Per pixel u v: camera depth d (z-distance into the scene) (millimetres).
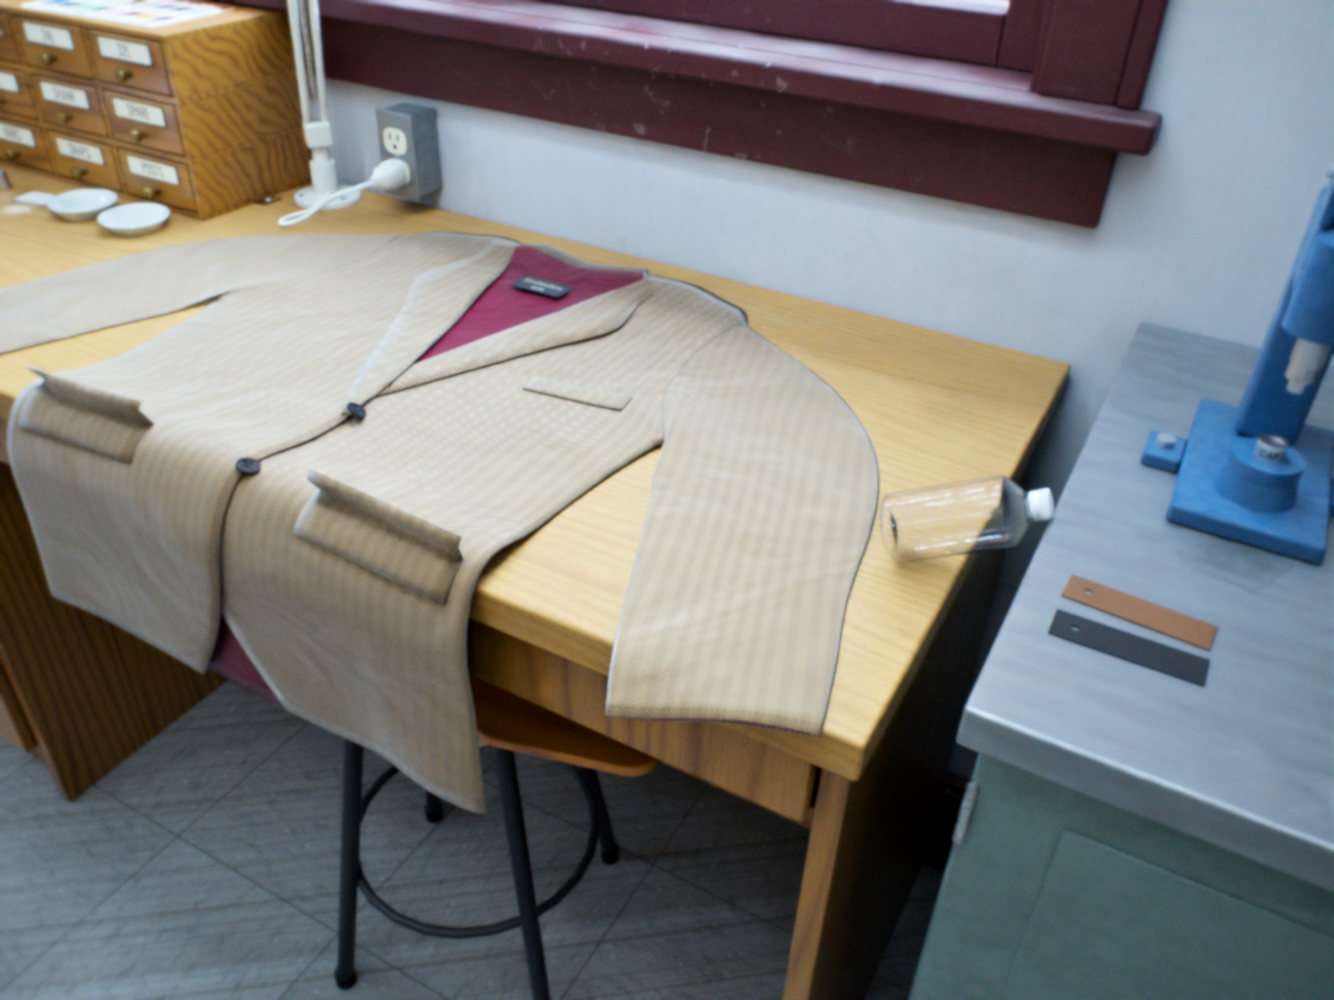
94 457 906
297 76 1386
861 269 1152
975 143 1016
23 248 1243
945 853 1502
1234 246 962
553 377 1014
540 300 1162
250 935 1408
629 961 1395
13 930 1401
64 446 922
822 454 919
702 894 1481
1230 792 552
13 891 1449
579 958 1396
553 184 1295
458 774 840
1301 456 744
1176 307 1012
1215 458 793
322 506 812
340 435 917
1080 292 1049
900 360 1075
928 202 1080
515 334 1082
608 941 1417
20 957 1370
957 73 1029
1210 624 659
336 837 1539
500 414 954
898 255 1123
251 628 893
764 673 693
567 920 1441
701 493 864
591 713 809
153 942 1394
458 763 833
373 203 1400
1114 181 985
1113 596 679
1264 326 982
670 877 1502
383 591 785
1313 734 588
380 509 779
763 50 1087
